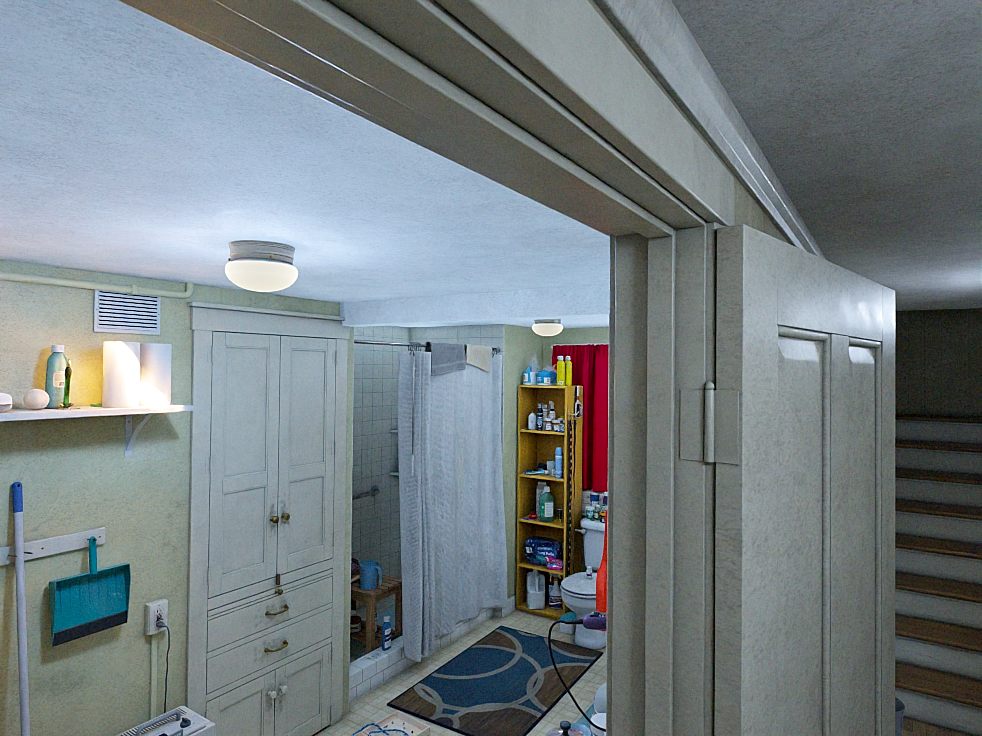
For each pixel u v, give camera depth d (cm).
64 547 214.9
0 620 200.8
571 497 453.0
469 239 161.9
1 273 197.4
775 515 80.8
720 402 75.3
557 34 38.9
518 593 470.4
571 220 140.2
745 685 73.6
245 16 30.1
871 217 134.7
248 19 32.3
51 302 213.0
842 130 86.6
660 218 73.4
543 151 49.0
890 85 72.9
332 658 315.7
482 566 445.5
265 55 36.0
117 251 184.1
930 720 323.4
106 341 212.1
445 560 403.9
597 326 475.7
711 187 71.7
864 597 114.8
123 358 212.6
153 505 242.3
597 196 60.5
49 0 57.7
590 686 358.3
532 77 39.4
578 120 45.9
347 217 139.6
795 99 76.9
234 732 270.7
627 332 82.1
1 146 96.4
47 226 151.8
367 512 468.1
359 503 461.1
